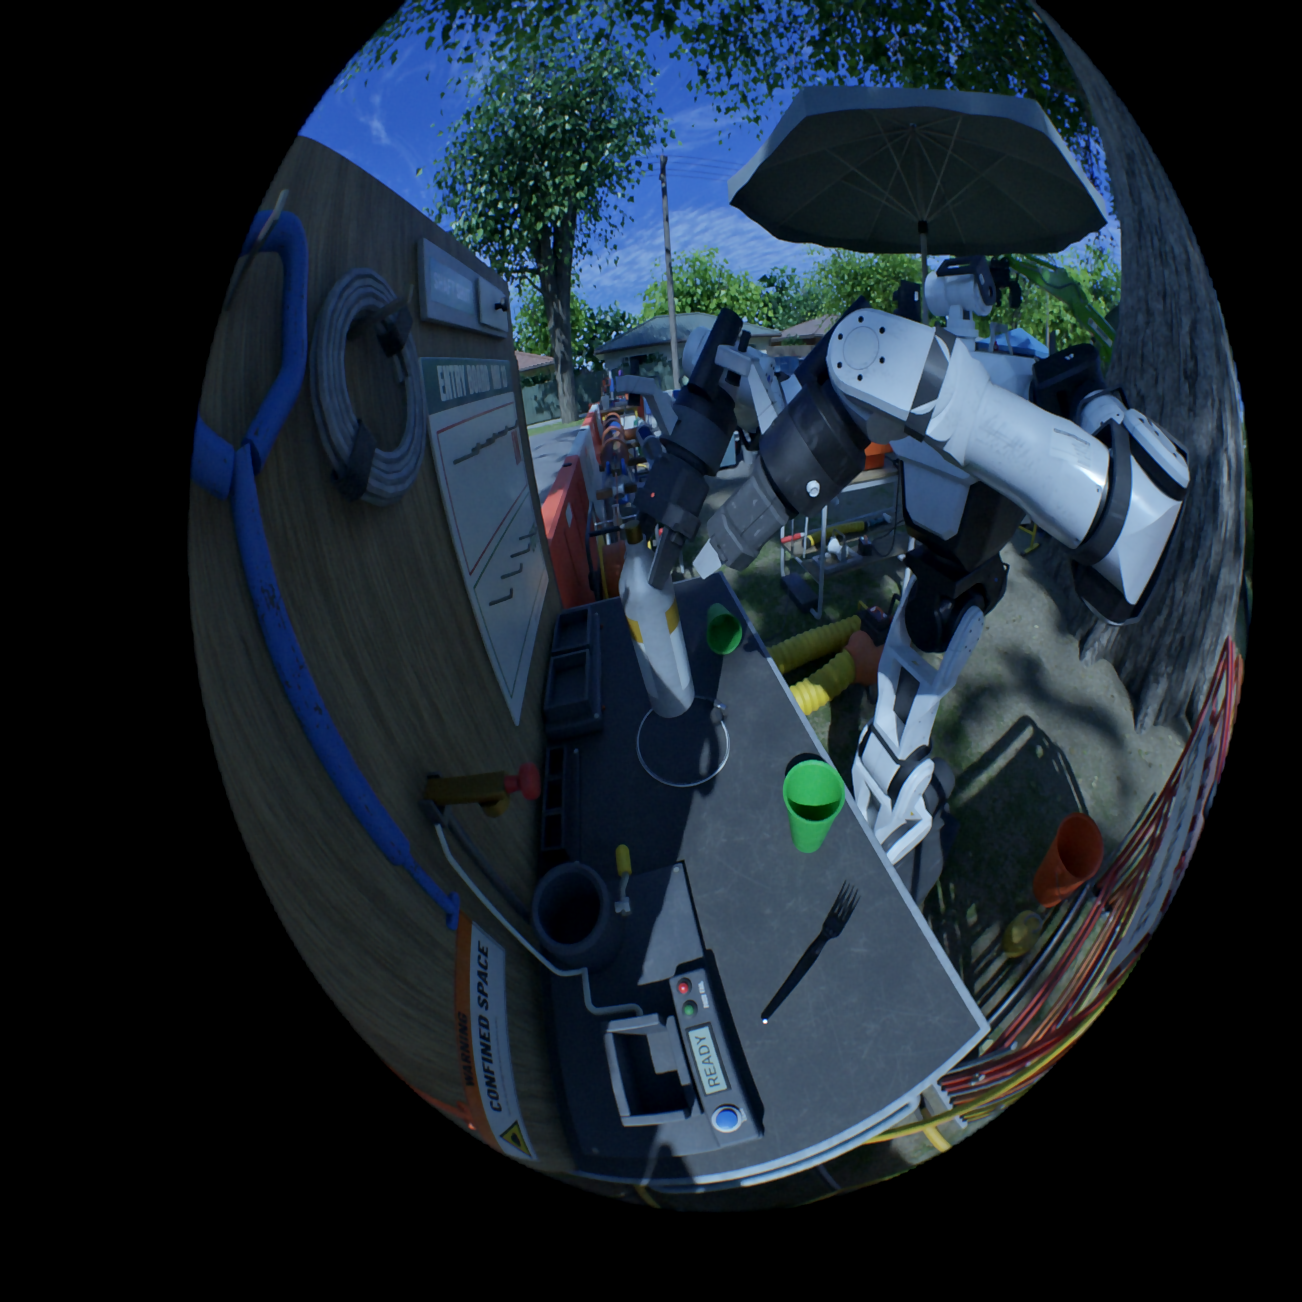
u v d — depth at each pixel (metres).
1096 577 0.178
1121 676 1.309
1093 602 0.183
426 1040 0.071
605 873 0.431
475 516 0.465
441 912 0.184
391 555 0.253
